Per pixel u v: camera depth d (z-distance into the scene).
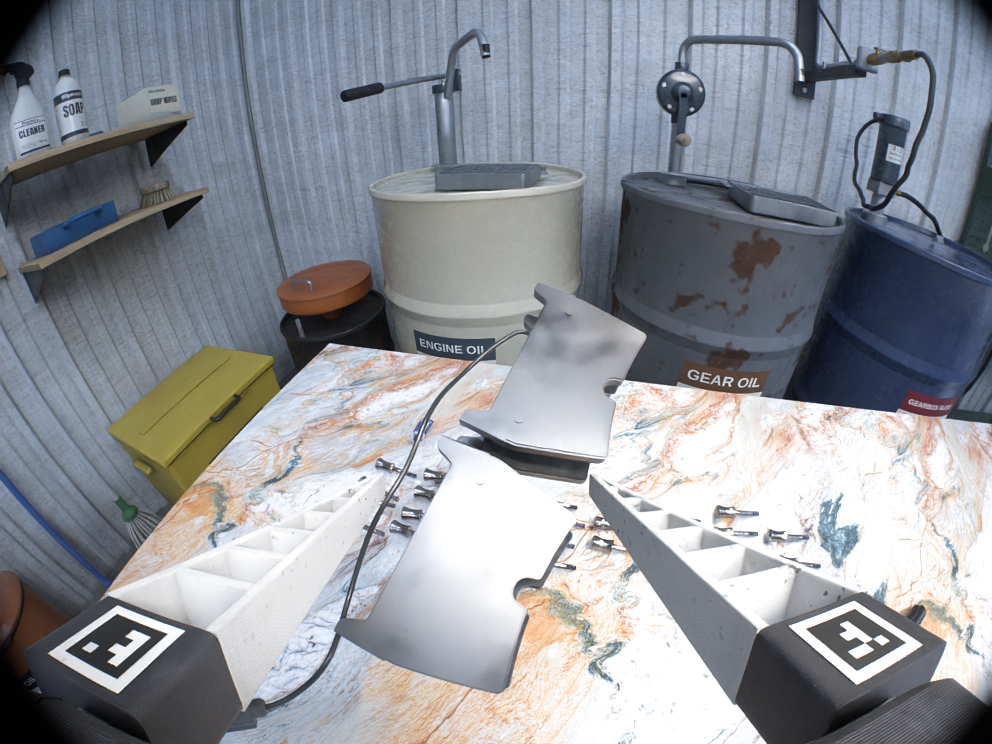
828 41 0.804
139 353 1.114
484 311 0.911
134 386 1.109
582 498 0.447
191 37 0.965
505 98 1.226
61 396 0.806
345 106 1.327
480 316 0.914
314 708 0.245
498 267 0.860
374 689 0.268
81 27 0.539
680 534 0.100
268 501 0.436
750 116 1.048
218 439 1.097
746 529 0.390
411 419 0.567
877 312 0.757
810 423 0.522
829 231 0.628
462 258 0.842
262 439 0.528
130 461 1.080
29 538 0.630
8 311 0.598
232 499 0.433
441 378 0.648
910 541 0.324
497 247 0.834
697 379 0.869
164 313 1.220
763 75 0.951
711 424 0.538
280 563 0.075
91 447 0.922
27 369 0.680
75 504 0.837
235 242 1.535
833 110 0.920
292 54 1.223
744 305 0.735
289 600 0.073
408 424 0.558
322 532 0.097
